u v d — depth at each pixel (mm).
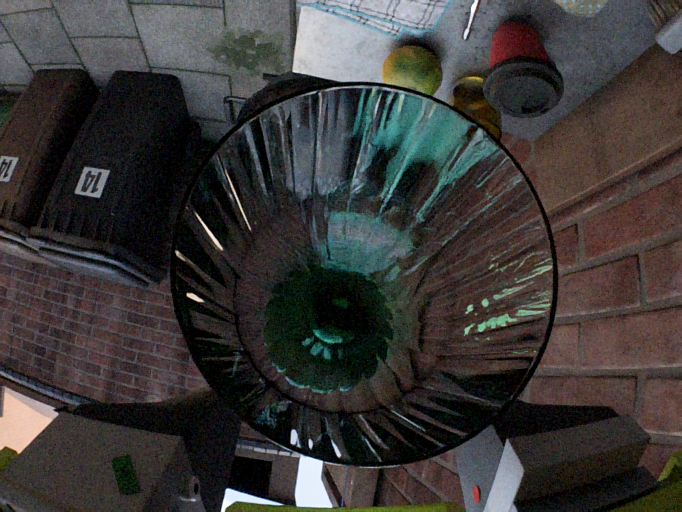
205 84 1749
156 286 2078
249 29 1355
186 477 69
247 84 1735
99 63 1545
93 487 51
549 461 62
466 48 416
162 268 2110
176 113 1797
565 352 464
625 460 62
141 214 1579
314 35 438
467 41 404
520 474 62
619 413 336
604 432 67
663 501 50
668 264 311
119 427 71
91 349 1905
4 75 1513
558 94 337
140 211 1561
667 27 226
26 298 1857
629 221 384
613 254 408
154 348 2000
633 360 338
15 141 1385
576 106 462
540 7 320
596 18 303
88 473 55
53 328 1869
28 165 1367
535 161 570
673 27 219
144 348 1985
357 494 1017
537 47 324
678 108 274
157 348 2002
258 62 1566
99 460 59
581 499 59
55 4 1078
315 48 462
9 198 1311
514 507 62
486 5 341
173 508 62
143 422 78
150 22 1293
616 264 397
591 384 398
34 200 1407
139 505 50
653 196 344
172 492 62
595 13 288
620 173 375
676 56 265
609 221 421
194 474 75
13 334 1785
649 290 335
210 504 81
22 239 1323
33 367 1776
